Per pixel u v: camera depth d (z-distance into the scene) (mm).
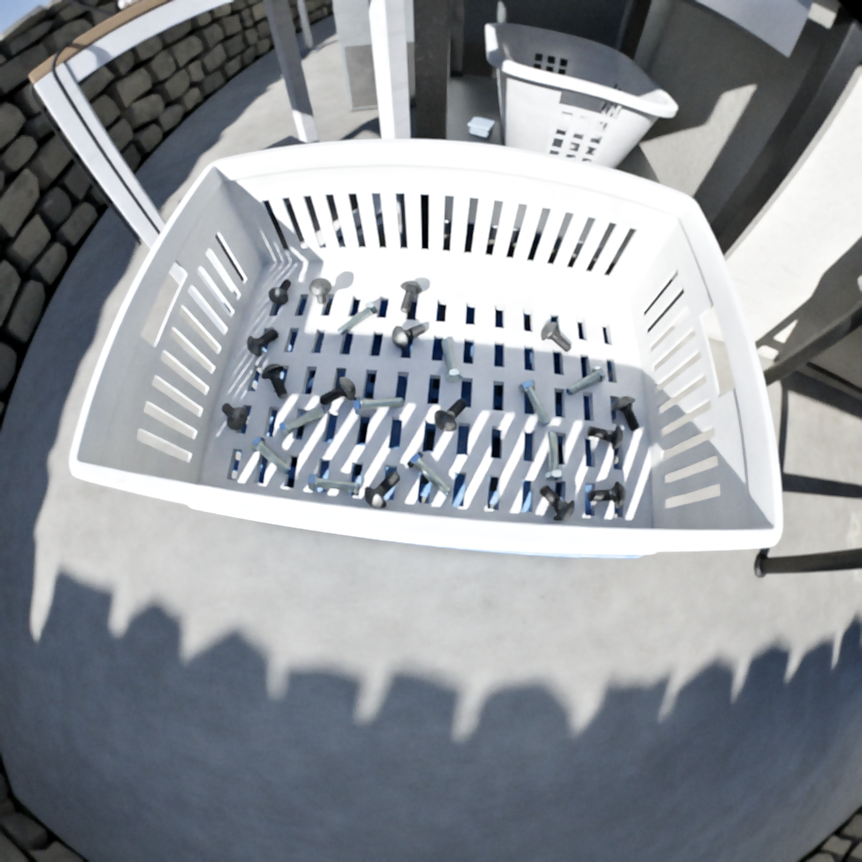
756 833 327
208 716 540
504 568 618
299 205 408
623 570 607
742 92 282
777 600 558
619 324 481
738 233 394
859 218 229
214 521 648
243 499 216
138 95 838
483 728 538
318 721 545
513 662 572
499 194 371
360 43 747
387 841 461
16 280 689
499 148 308
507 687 559
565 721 533
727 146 398
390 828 472
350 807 489
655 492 405
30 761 420
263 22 1261
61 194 738
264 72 1314
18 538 632
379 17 273
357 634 592
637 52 571
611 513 411
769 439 218
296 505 215
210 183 330
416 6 202
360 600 608
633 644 567
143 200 310
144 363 308
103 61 127
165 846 407
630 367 462
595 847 424
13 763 394
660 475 398
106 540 636
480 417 446
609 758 500
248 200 393
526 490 641
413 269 510
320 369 469
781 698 480
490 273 506
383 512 213
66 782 425
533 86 400
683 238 329
